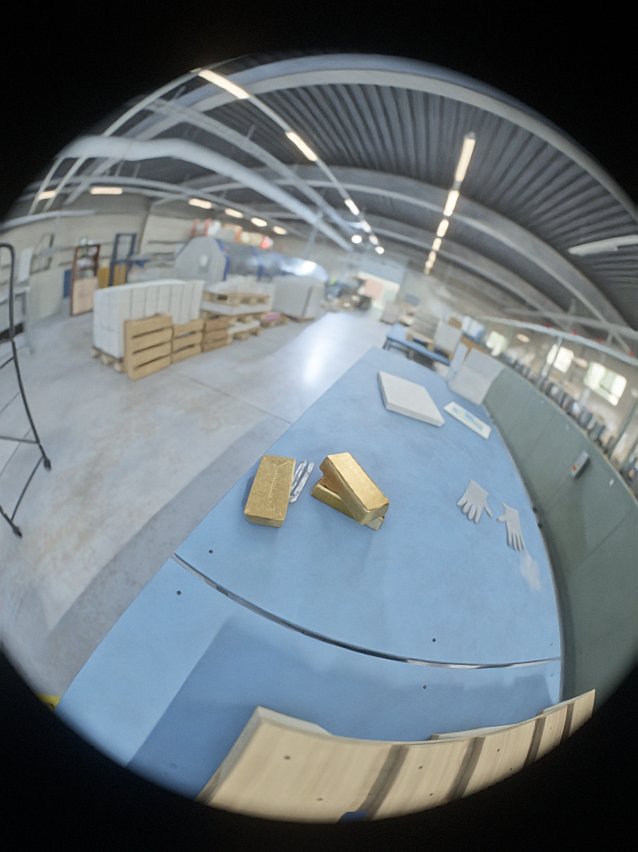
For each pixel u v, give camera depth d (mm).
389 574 477
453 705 211
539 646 293
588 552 845
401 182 3898
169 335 1868
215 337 2534
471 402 1798
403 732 171
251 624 325
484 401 3996
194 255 3087
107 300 1410
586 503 1067
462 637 354
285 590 399
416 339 4044
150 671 181
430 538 587
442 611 411
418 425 1114
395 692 251
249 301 2823
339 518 578
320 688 251
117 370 1712
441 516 665
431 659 312
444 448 1010
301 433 815
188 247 3028
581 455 1292
